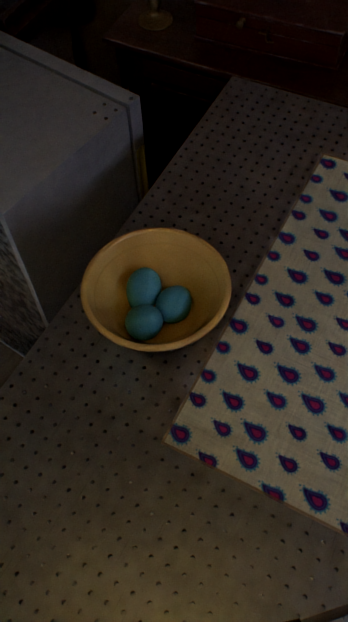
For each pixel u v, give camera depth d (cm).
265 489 86.9
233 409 93.7
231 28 150.4
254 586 80.1
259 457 89.4
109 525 84.9
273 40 148.2
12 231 125.9
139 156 154.7
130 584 80.7
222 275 95.2
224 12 147.9
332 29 140.2
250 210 116.8
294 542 83.0
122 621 78.4
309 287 106.2
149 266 103.3
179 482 87.9
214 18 150.3
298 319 102.6
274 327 101.8
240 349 99.6
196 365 98.3
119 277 101.4
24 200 124.2
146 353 99.9
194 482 87.8
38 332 167.2
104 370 98.3
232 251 111.4
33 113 137.5
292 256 110.1
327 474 87.8
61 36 232.8
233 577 80.8
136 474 88.7
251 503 85.9
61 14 214.3
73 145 131.4
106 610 79.1
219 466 88.9
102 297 97.7
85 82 143.2
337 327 101.5
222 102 134.6
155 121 176.1
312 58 147.5
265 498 86.3
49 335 102.4
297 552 82.3
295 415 92.9
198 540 84.4
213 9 148.6
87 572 81.7
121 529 84.5
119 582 80.9
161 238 100.7
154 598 79.7
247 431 91.7
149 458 89.9
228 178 121.8
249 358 98.6
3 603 80.0
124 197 156.2
